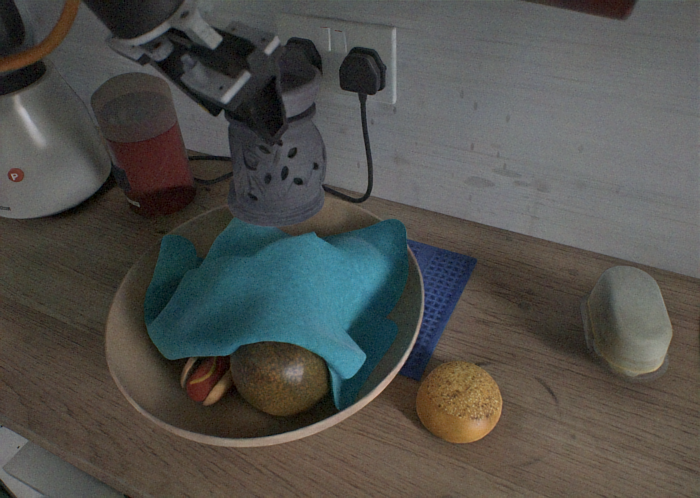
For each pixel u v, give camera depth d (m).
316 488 0.484
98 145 0.798
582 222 0.662
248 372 0.430
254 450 0.513
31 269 0.707
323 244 0.551
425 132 0.685
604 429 0.508
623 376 0.547
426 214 0.741
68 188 0.761
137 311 0.570
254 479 0.493
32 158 0.717
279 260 0.501
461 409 0.493
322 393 0.462
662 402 0.524
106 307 0.652
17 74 0.689
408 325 0.529
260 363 0.428
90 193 0.789
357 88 0.650
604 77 0.556
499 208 0.702
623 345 0.512
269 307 0.457
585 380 0.546
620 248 0.660
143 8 0.308
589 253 0.672
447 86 0.636
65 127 0.735
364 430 0.521
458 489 0.476
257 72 0.297
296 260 0.505
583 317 0.602
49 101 0.718
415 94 0.660
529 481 0.478
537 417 0.521
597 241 0.668
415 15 0.604
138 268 0.587
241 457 0.509
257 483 0.490
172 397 0.509
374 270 0.554
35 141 0.712
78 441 0.529
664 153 0.574
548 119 0.606
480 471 0.487
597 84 0.563
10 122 0.694
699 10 0.489
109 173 0.825
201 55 0.321
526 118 0.617
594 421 0.515
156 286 0.575
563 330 0.591
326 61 0.676
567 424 0.514
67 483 0.966
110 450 0.521
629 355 0.513
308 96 0.396
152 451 0.518
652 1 0.500
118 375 0.498
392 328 0.539
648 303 0.530
